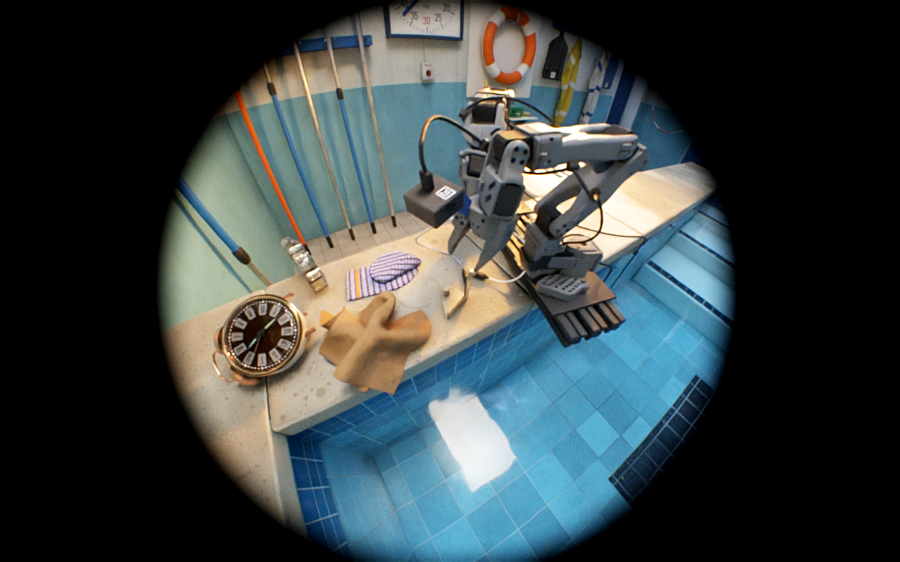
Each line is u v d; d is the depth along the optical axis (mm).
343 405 288
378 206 2086
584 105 2437
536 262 310
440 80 1588
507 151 189
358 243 1897
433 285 412
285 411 259
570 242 309
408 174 2023
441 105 1734
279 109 1120
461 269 441
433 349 326
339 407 286
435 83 1589
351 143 1454
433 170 2122
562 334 325
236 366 250
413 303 383
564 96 2099
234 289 729
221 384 275
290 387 281
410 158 1929
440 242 500
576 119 2538
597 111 2606
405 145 1828
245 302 278
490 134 285
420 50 1375
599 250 316
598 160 202
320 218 1658
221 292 641
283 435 267
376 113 1547
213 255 657
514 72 1718
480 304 382
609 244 505
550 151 191
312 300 386
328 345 294
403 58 1367
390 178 1963
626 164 214
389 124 1649
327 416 287
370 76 1356
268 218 1436
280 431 251
